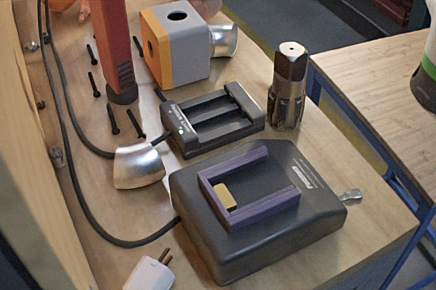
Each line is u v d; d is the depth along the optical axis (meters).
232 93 0.579
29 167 0.233
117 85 0.579
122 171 0.478
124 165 0.478
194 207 0.426
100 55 0.579
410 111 0.838
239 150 0.473
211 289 0.430
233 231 0.408
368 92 0.874
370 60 0.947
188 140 0.519
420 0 1.733
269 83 0.635
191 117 0.573
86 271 0.363
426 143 0.780
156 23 0.582
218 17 0.754
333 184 0.514
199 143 0.533
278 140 0.499
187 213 0.429
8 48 0.360
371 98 0.862
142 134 0.558
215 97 0.584
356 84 0.891
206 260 0.428
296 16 2.418
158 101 0.612
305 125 0.579
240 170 0.455
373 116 0.828
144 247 0.462
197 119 0.558
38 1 0.635
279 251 0.427
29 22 0.773
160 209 0.495
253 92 0.622
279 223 0.413
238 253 0.394
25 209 0.174
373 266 0.490
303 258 0.451
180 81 0.620
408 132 0.799
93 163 0.540
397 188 1.457
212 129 0.559
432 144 0.778
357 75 0.911
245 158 0.449
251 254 0.401
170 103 0.560
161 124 0.583
